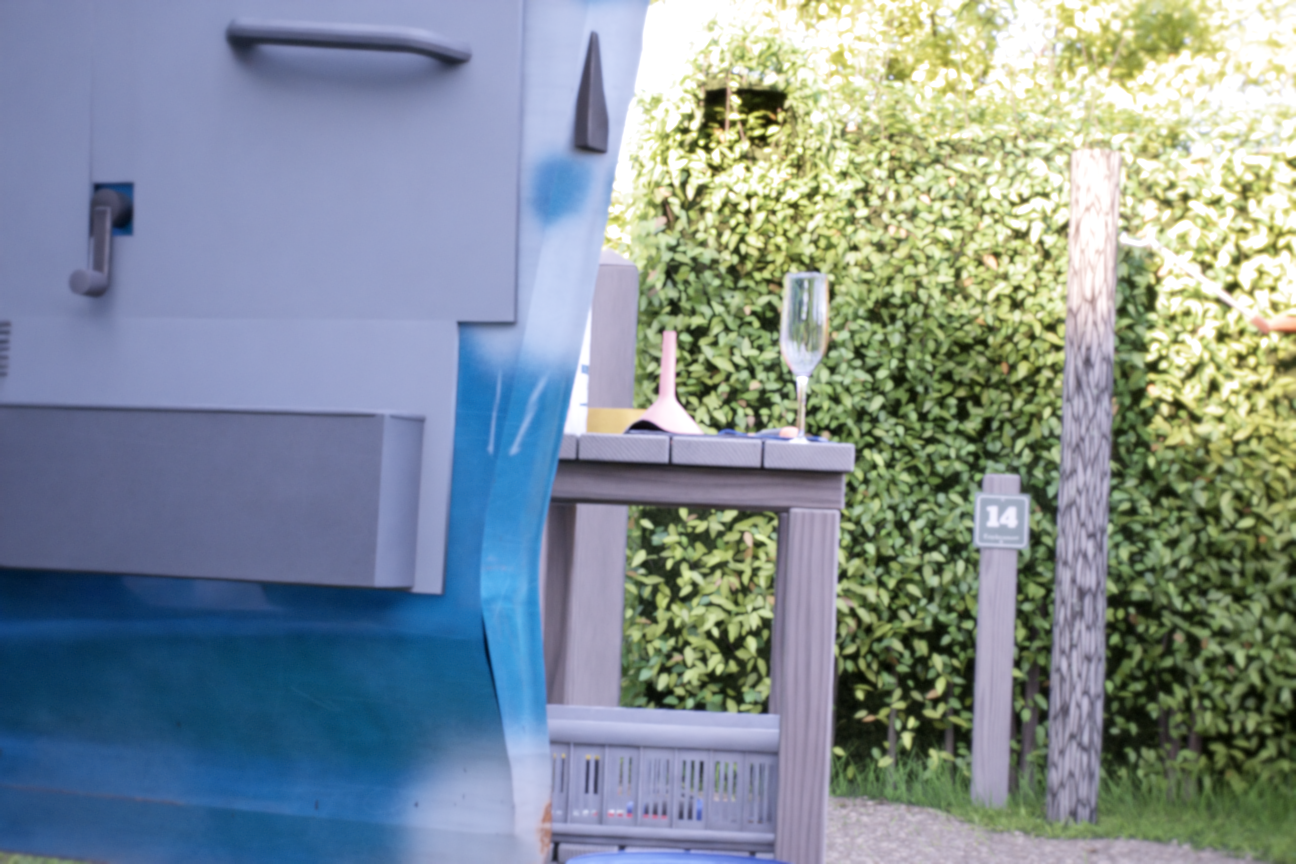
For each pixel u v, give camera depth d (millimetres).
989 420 6622
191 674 2307
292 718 2277
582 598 6250
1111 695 6457
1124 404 6374
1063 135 6462
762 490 3050
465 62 2192
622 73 2203
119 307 2339
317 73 2252
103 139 2349
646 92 6630
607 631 6245
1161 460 6458
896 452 6482
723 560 6377
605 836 3127
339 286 2245
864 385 6528
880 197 6624
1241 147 6512
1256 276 6304
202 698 2311
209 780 2321
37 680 2382
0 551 2288
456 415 2201
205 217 2300
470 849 2210
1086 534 5830
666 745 3122
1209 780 6509
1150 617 6488
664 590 6374
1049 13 12481
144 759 2352
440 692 2205
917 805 6093
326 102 2248
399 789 2243
